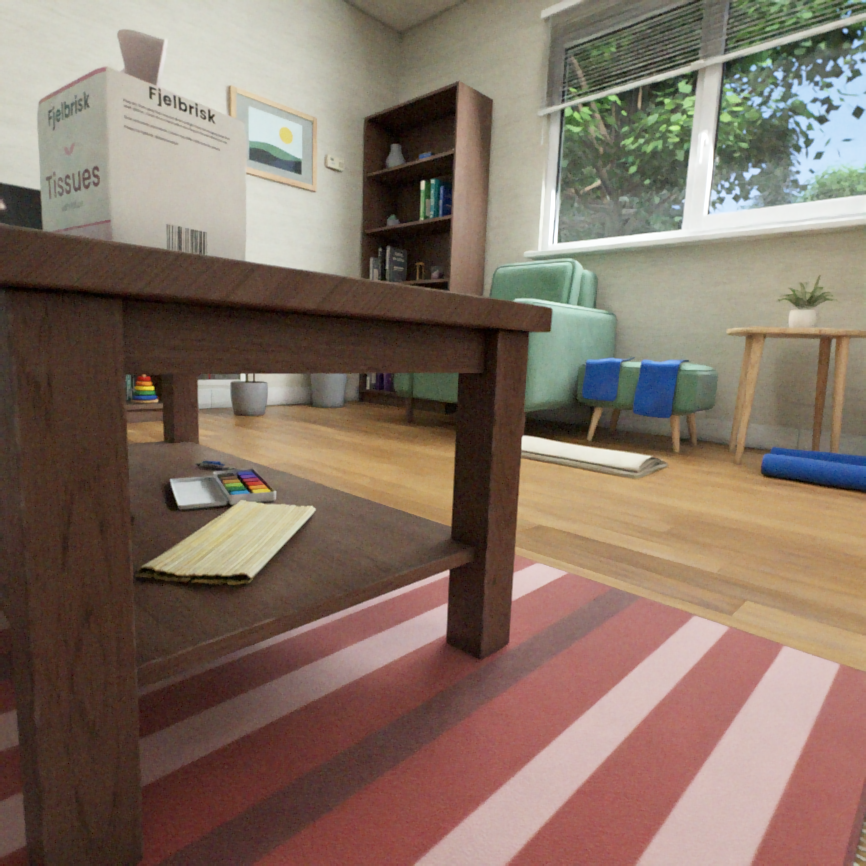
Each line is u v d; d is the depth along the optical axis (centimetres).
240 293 38.5
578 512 137.7
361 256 377.7
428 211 341.7
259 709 58.2
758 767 52.7
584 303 280.1
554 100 299.9
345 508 82.2
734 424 233.8
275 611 49.9
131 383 269.5
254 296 39.2
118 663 37.7
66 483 34.1
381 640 72.8
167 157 41.6
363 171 369.9
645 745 55.1
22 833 42.7
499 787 49.1
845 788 50.6
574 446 206.7
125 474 36.5
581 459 192.7
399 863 41.5
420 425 281.1
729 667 69.7
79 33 250.1
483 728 56.7
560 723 57.9
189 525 71.9
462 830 44.5
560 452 200.4
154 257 34.2
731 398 254.7
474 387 66.3
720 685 65.8
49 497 33.6
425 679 64.6
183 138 42.4
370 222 373.5
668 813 47.0
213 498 83.9
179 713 57.1
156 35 272.2
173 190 42.2
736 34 238.7
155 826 43.8
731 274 250.8
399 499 143.0
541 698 62.0
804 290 232.5
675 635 77.2
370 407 354.3
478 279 340.1
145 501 81.7
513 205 326.5
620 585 94.9
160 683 61.9
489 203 338.1
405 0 340.1
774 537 124.2
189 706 58.2
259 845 42.5
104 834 38.5
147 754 51.3
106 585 36.5
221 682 62.5
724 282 253.0
